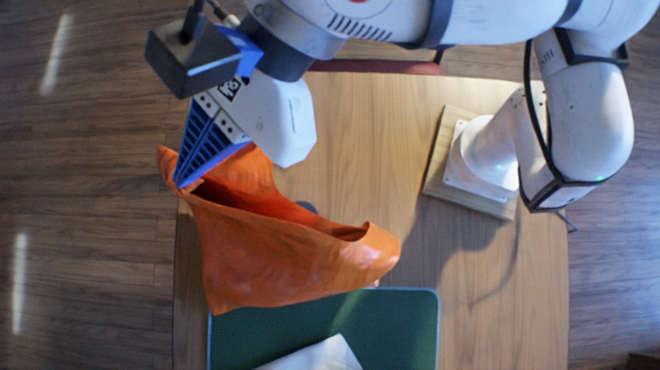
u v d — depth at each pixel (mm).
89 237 1510
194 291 749
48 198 1538
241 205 532
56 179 1555
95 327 1440
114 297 1466
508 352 731
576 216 1548
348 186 792
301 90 310
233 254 686
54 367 1399
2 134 1595
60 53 1677
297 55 281
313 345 717
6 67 1667
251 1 262
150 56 228
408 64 1175
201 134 338
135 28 1697
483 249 771
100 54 1672
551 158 372
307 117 314
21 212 1524
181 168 361
